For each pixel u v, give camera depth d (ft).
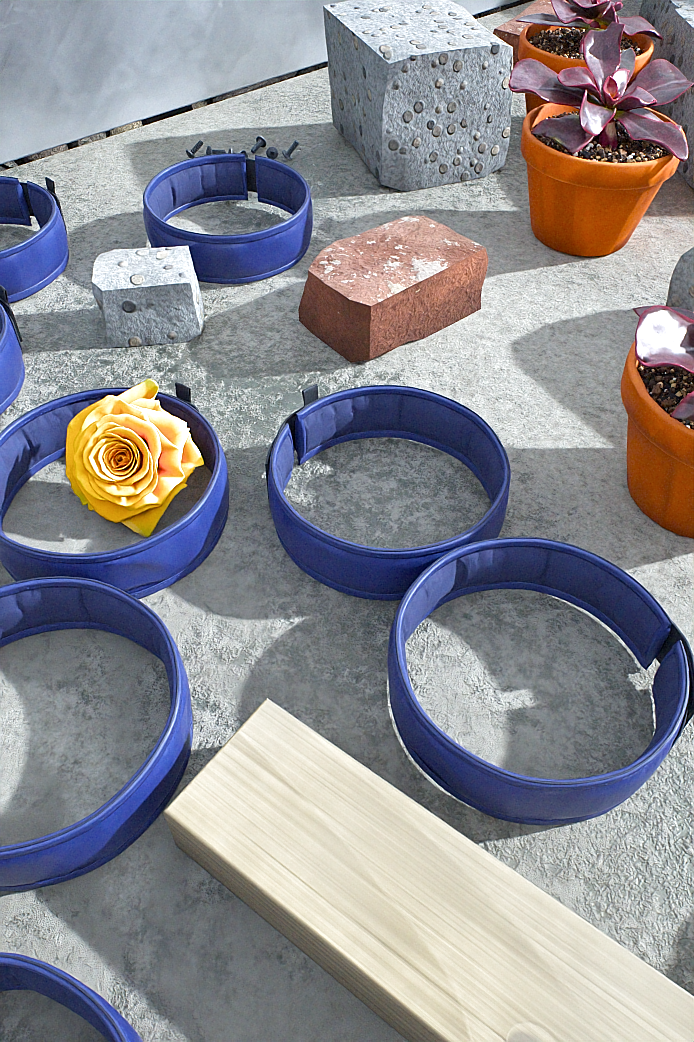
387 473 1.949
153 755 1.283
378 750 1.473
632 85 2.445
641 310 1.722
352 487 1.916
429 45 2.625
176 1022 1.184
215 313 2.384
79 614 1.575
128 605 1.503
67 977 1.076
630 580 1.532
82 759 1.453
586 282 2.524
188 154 3.008
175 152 3.091
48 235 2.392
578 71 2.349
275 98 3.449
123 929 1.267
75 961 1.236
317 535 1.608
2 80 2.811
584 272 2.562
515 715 1.524
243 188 2.758
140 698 1.537
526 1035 1.047
